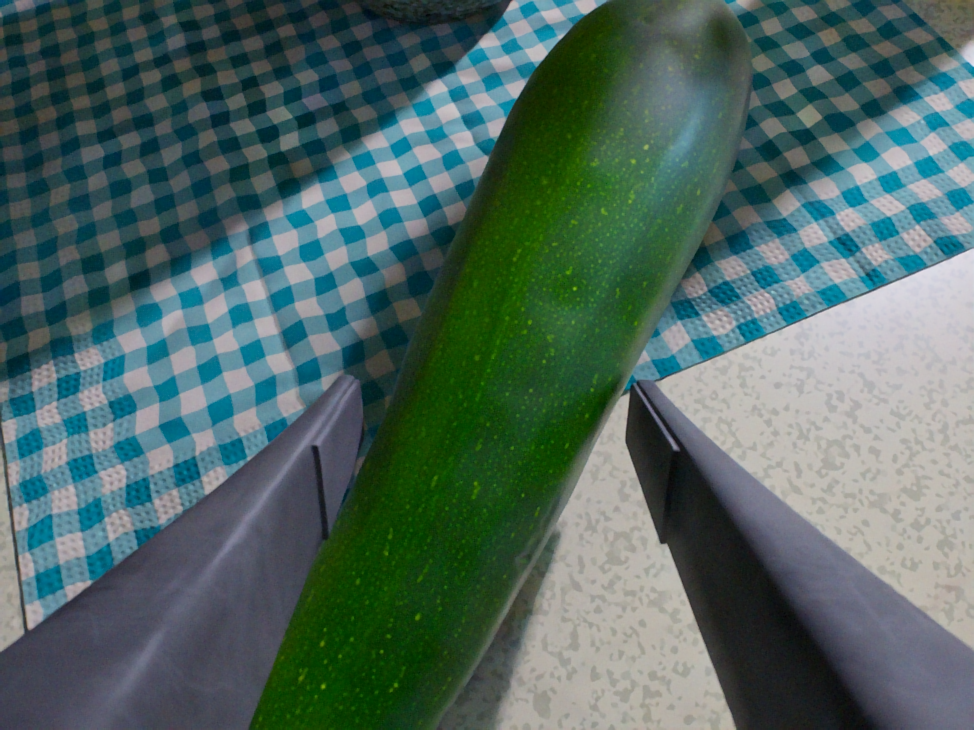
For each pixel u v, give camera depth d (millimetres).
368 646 96
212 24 208
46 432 153
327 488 98
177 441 150
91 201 181
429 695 99
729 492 78
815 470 139
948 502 135
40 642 52
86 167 186
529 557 110
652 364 150
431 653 98
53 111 196
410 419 109
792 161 171
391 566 100
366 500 107
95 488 146
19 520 144
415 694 98
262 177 180
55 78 203
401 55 196
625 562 134
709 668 125
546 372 107
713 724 121
